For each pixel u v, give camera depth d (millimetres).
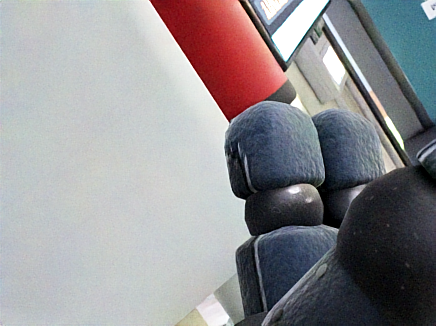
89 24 188
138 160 191
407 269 85
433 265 84
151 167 192
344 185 140
